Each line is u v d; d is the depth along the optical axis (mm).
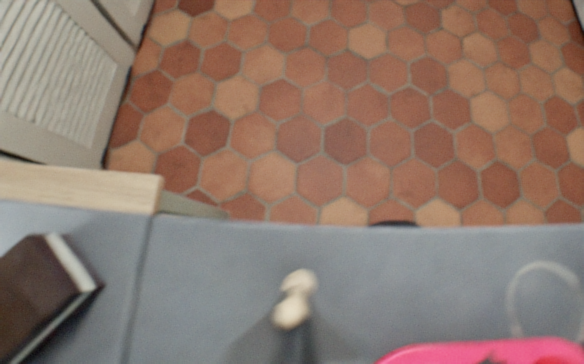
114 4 985
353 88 1258
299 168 1111
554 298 247
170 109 1149
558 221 1111
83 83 872
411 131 1208
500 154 1200
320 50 1312
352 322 229
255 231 250
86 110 891
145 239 240
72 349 201
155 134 1105
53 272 188
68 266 203
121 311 215
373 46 1344
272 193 1067
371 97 1248
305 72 1265
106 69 977
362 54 1323
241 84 1218
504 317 239
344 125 1191
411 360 190
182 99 1170
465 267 253
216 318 221
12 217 232
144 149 1080
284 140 1146
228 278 234
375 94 1255
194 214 702
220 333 217
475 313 239
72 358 199
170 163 1070
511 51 1405
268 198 1059
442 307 239
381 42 1356
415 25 1409
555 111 1301
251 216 1029
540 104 1309
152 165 1061
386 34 1376
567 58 1423
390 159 1155
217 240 244
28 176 472
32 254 190
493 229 268
